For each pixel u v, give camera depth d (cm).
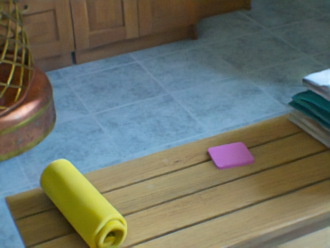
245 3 349.7
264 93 274.6
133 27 302.1
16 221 138.6
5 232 207.2
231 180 148.2
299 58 300.2
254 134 162.9
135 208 140.5
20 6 275.5
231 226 134.4
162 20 306.9
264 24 333.8
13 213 140.8
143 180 149.6
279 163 152.3
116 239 129.1
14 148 236.3
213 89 279.3
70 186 134.7
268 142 160.8
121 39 302.2
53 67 299.7
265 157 154.4
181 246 130.0
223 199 141.9
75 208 130.1
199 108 266.5
